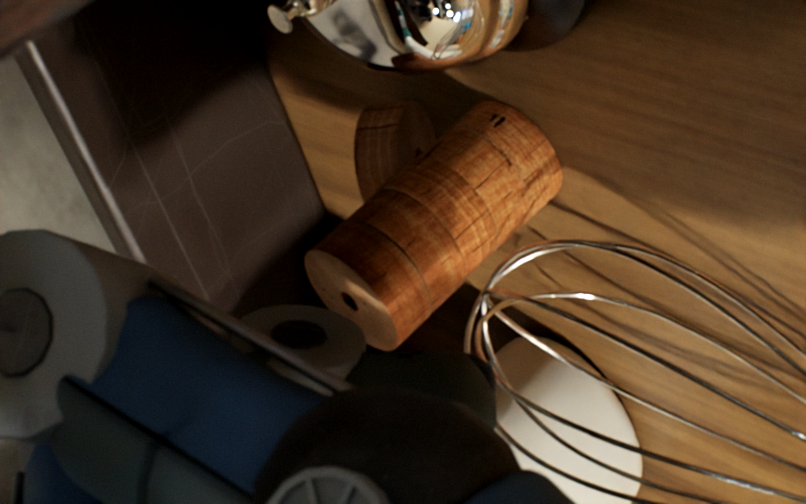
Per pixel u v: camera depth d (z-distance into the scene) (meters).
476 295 0.445
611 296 0.389
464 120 0.368
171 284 0.198
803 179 0.303
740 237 0.332
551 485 0.173
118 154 0.415
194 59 0.424
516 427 0.403
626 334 0.396
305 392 0.185
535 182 0.361
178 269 0.443
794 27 0.277
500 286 0.431
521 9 0.304
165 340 0.188
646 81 0.321
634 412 0.421
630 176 0.348
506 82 0.361
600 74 0.331
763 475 0.391
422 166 0.356
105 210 0.421
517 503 0.165
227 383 0.184
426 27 0.296
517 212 0.360
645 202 0.351
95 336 0.185
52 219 0.443
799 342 0.341
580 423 0.409
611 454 0.416
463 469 0.168
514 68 0.354
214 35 0.426
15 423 0.187
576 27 0.326
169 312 0.193
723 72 0.300
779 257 0.326
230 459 0.176
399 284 0.338
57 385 0.186
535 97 0.356
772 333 0.347
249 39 0.436
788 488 0.386
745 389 0.371
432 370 0.253
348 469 0.165
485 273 0.432
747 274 0.339
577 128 0.351
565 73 0.341
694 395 0.391
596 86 0.335
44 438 0.188
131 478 0.180
